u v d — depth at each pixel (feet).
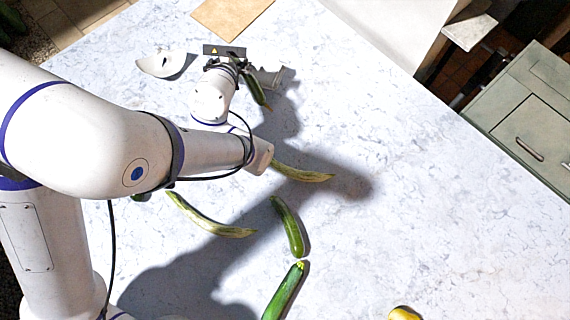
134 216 3.589
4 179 1.410
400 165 3.783
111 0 8.338
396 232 3.535
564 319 3.254
